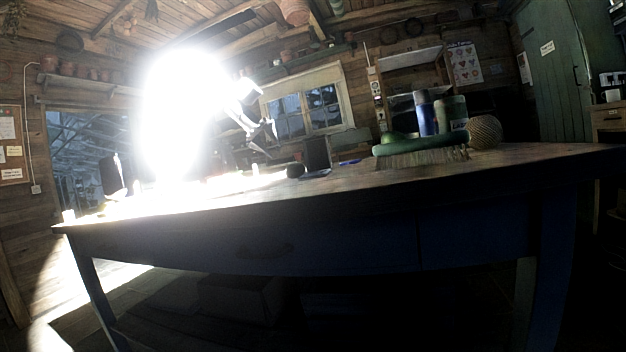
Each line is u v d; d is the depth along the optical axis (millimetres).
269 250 397
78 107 1784
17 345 792
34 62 1331
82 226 570
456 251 302
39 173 1402
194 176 3264
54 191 1517
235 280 1104
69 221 728
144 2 1723
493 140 379
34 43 1305
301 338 688
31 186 1306
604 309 528
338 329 632
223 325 808
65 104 1653
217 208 351
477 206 285
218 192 706
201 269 476
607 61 839
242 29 2683
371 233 334
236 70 3284
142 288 1682
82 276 778
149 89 2461
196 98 3377
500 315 770
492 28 2128
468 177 232
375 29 2583
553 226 240
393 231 323
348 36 2546
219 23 2228
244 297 773
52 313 1238
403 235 319
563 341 518
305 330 734
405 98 2412
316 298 636
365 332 609
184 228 386
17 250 1139
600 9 782
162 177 708
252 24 2610
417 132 854
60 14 1384
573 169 188
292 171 624
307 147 627
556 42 1107
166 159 703
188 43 2435
